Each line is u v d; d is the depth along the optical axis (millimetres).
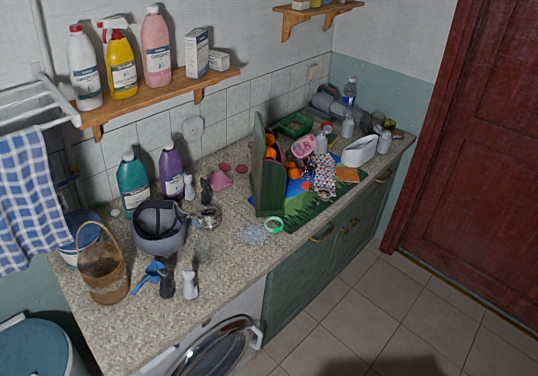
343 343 1623
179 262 1067
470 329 1636
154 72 1094
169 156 1204
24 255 741
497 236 1620
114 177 1282
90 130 1150
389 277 1959
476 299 1779
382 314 1749
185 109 1392
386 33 1679
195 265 1057
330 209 1267
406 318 1716
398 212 1943
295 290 1501
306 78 1893
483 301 1769
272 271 1218
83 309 907
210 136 1553
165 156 1200
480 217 1666
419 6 1498
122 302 934
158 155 1389
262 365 1544
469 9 1322
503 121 1454
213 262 1068
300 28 1700
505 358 1511
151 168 1391
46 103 1000
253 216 1246
